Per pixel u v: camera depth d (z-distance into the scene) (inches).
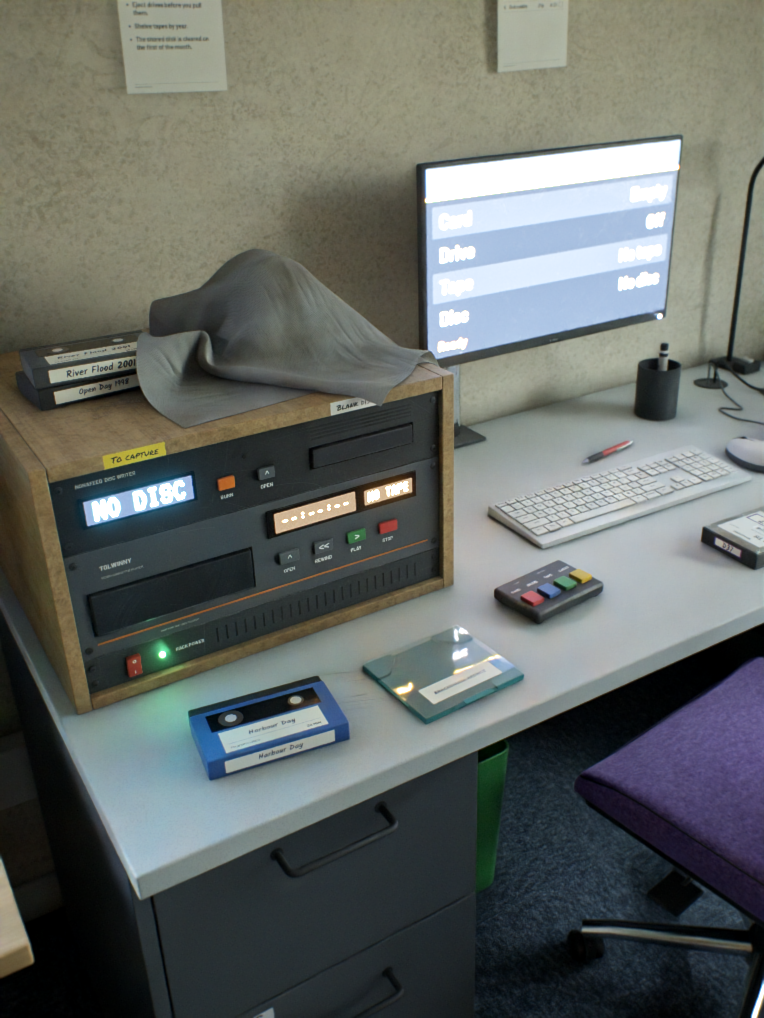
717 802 52.63
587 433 71.88
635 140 65.13
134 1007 46.35
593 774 55.72
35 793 64.56
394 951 47.36
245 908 41.05
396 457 48.34
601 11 67.58
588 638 48.10
